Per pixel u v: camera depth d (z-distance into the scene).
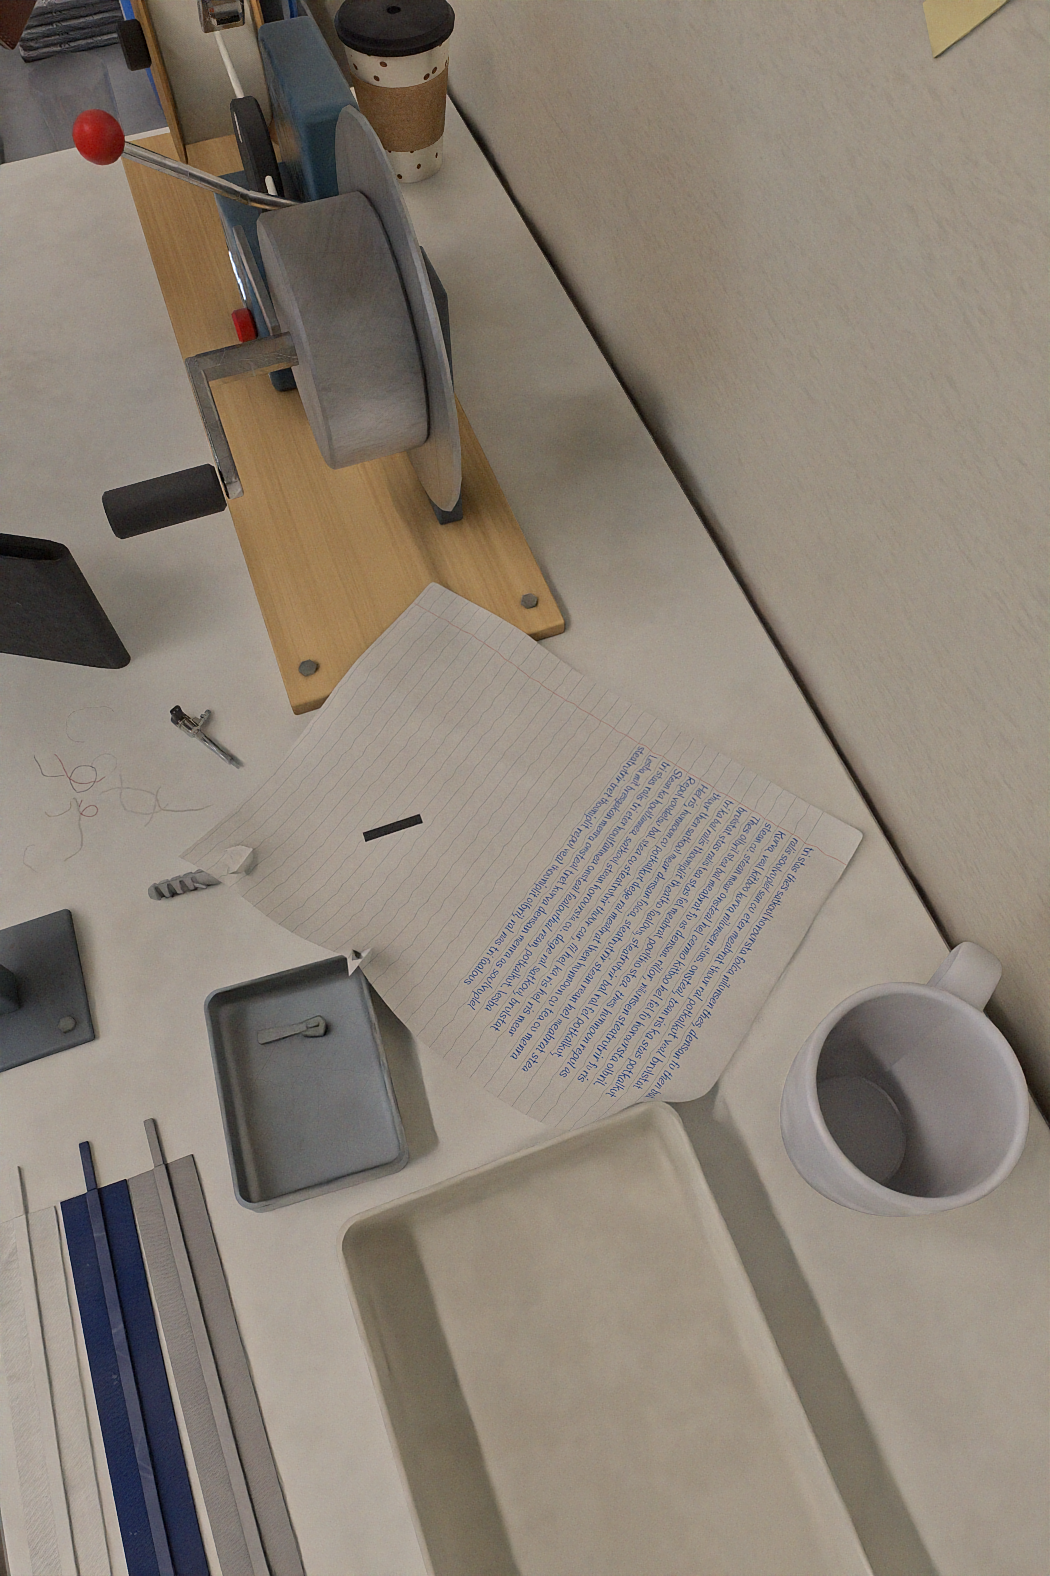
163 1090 0.488
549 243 0.775
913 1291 0.450
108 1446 0.420
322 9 1.262
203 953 0.519
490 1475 0.416
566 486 0.659
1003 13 0.320
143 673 0.594
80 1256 0.453
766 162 0.472
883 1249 0.458
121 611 0.613
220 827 0.541
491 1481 0.415
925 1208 0.371
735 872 0.539
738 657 0.601
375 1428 0.426
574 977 0.513
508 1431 0.423
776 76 0.443
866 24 0.380
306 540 0.623
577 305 0.761
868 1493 0.416
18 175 0.807
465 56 0.818
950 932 0.537
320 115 0.536
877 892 0.535
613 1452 0.420
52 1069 0.492
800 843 0.547
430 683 0.582
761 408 0.552
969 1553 0.406
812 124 0.431
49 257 0.761
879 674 0.524
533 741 0.574
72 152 0.820
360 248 0.457
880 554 0.489
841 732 0.583
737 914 0.527
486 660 0.588
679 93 0.525
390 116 0.748
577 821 0.551
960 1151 0.427
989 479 0.399
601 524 0.645
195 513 0.462
